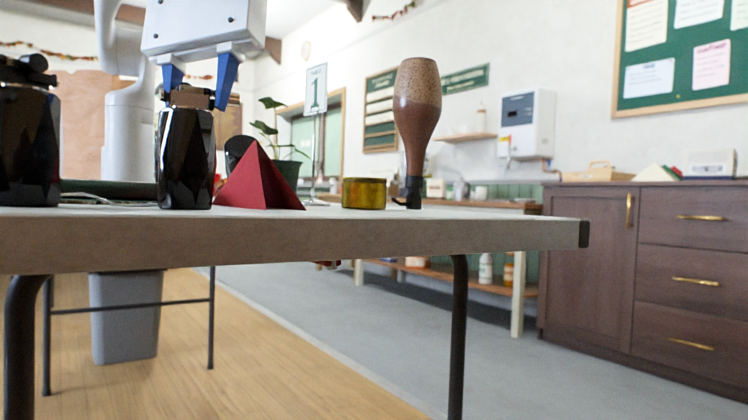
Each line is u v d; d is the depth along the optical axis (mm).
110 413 1612
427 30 4203
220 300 3358
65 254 335
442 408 1746
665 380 2113
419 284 4236
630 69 2694
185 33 508
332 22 5664
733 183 1887
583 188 2437
